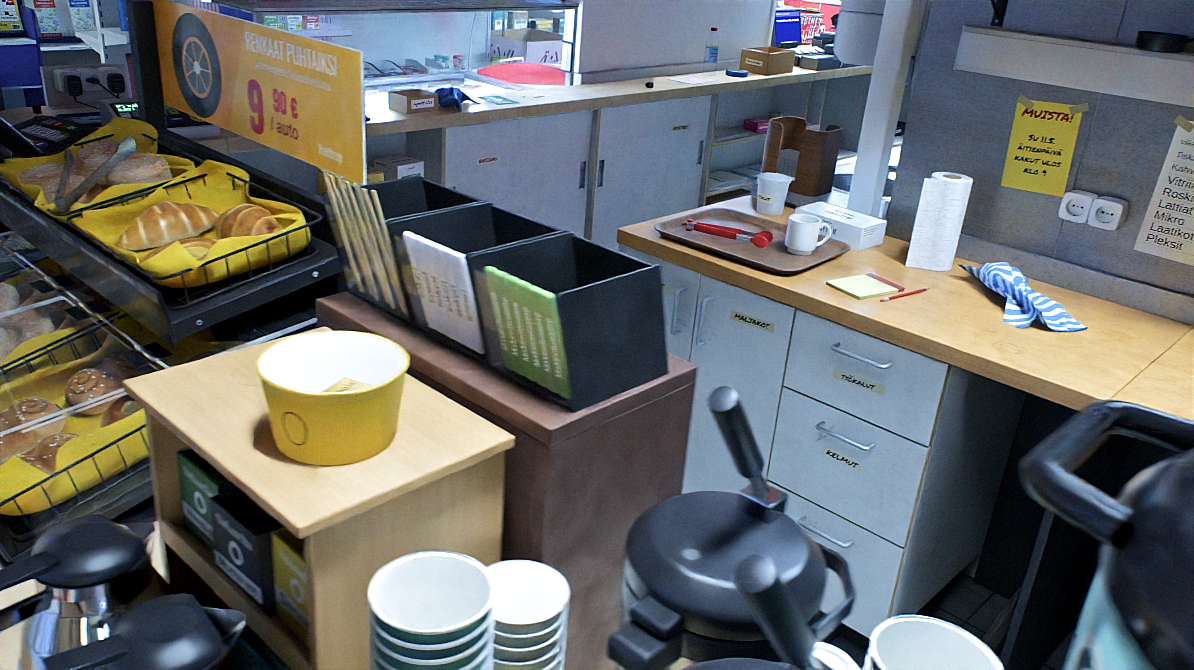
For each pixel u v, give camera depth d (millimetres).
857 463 2204
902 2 2409
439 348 899
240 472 718
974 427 2255
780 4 6230
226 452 742
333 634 729
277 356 769
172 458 875
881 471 2166
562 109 3890
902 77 2485
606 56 4397
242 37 1356
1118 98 2182
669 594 664
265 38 1315
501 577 815
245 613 802
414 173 3544
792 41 5509
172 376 847
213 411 797
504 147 3771
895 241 2600
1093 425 443
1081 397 1815
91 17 6241
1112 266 2275
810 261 2376
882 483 2172
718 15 4883
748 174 5221
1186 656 331
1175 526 368
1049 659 2444
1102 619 392
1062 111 2263
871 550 2237
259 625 787
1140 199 2201
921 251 2391
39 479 1089
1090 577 2480
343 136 1243
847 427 2199
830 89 5873
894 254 2495
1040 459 410
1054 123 2281
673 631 656
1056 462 409
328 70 1230
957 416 2139
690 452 2558
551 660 784
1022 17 2277
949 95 2438
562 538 838
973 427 2249
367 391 712
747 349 2342
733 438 653
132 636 695
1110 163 2225
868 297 2184
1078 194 2246
